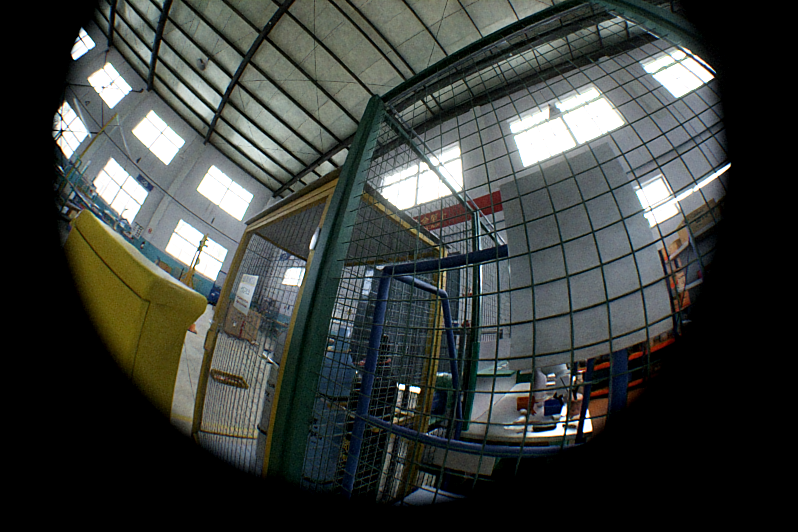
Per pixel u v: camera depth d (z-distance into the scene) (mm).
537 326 207
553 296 219
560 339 173
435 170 1320
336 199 684
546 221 292
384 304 509
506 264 4252
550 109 3999
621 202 209
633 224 179
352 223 690
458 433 457
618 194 218
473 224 1571
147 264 604
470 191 6182
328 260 541
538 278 250
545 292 230
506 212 353
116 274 399
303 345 398
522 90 6970
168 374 433
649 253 141
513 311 245
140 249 5949
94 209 2858
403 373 4154
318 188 969
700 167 1465
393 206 1011
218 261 9815
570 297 187
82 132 3762
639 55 3589
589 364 325
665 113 2536
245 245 1489
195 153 10291
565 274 225
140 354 291
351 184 699
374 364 401
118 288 362
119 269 411
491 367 964
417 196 7661
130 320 324
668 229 1830
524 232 309
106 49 4639
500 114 7100
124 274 417
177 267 7490
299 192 1046
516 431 437
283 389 316
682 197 1302
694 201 1456
